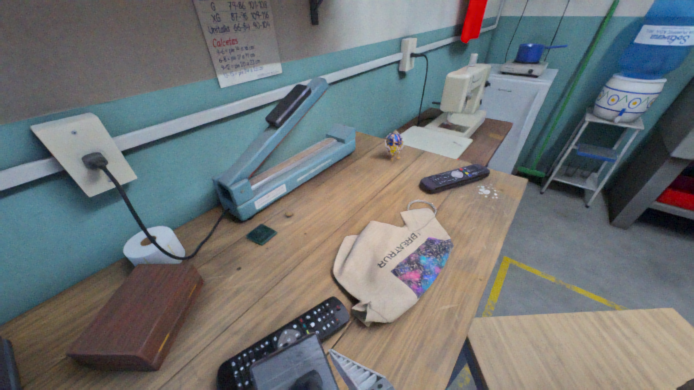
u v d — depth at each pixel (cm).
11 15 31.2
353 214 58.9
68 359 35.9
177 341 37.5
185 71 47.6
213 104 53.8
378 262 44.4
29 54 33.3
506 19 191.6
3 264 38.4
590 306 131.3
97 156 38.1
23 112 34.6
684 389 26.9
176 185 54.0
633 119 159.1
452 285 43.6
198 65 49.0
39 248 40.9
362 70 86.9
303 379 13.3
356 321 39.2
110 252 49.0
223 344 37.0
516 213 188.8
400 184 67.8
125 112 43.0
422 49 115.4
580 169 205.8
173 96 47.6
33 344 37.7
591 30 168.9
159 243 45.3
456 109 102.3
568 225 177.7
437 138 102.0
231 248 51.5
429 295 42.3
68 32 35.1
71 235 43.5
